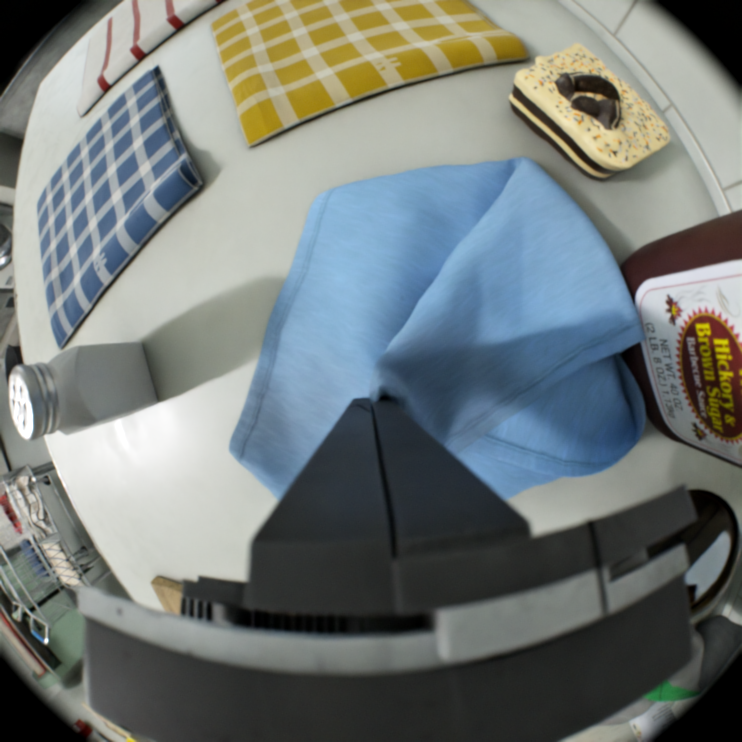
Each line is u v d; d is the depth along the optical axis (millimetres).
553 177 146
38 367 108
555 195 127
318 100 150
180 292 181
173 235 178
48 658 912
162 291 183
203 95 165
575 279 137
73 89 181
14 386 105
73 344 201
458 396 159
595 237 124
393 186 147
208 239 175
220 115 165
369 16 139
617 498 160
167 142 166
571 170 144
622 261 146
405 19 137
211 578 69
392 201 148
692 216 131
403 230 149
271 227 170
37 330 209
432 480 56
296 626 59
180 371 186
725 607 148
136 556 217
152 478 200
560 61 100
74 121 183
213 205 172
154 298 184
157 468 198
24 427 99
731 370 67
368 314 148
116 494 210
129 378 169
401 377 144
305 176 164
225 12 152
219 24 151
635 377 134
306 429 177
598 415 150
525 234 139
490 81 142
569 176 145
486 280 147
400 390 131
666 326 101
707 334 76
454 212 150
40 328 208
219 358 182
